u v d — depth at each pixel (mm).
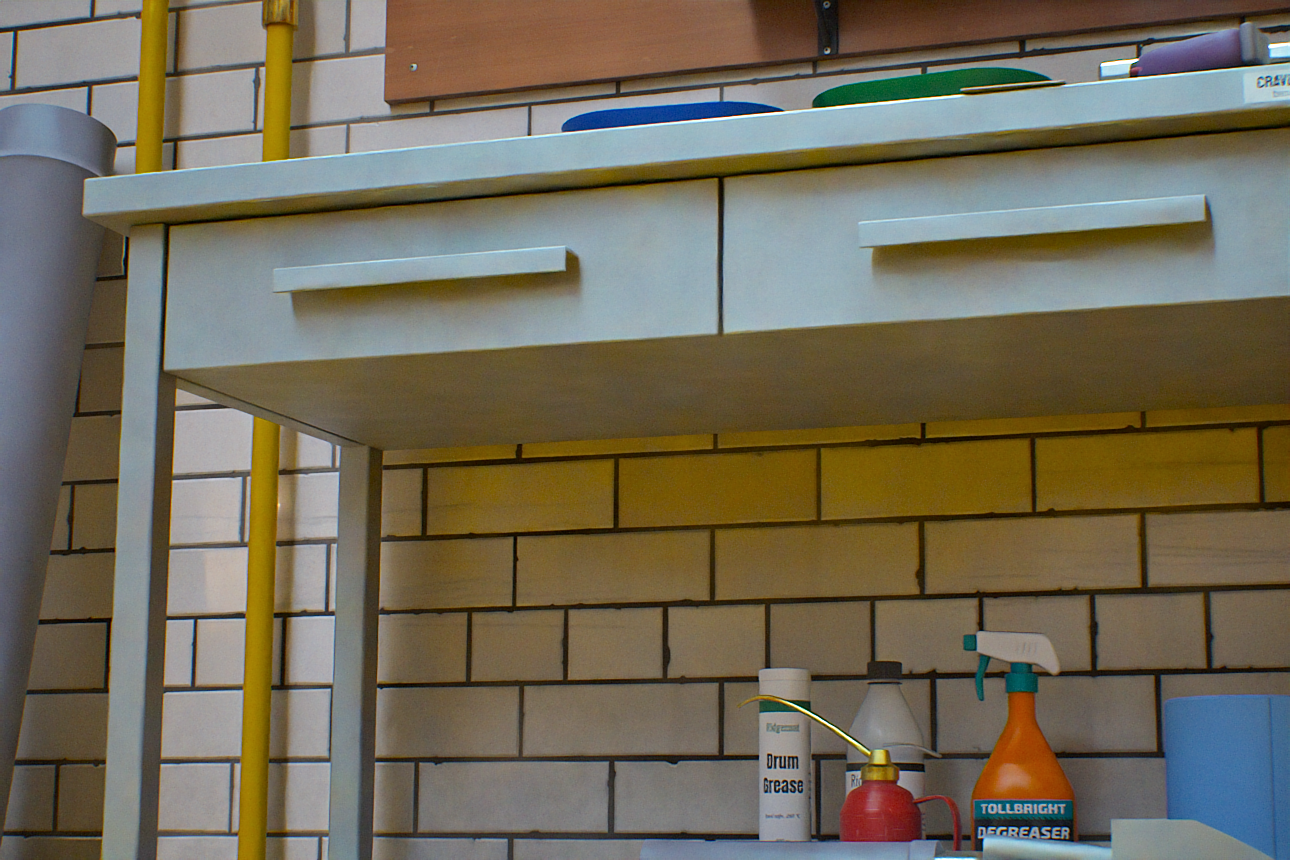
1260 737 2305
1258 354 2311
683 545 2837
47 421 2938
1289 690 2586
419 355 2333
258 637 2927
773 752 2555
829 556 2777
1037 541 2701
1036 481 2712
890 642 2737
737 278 2236
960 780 2686
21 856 3059
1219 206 2100
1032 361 2351
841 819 2389
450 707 2900
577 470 2896
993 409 2602
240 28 3153
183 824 2991
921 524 2748
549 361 2368
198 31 3173
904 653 2730
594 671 2848
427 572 2939
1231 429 2651
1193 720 2340
